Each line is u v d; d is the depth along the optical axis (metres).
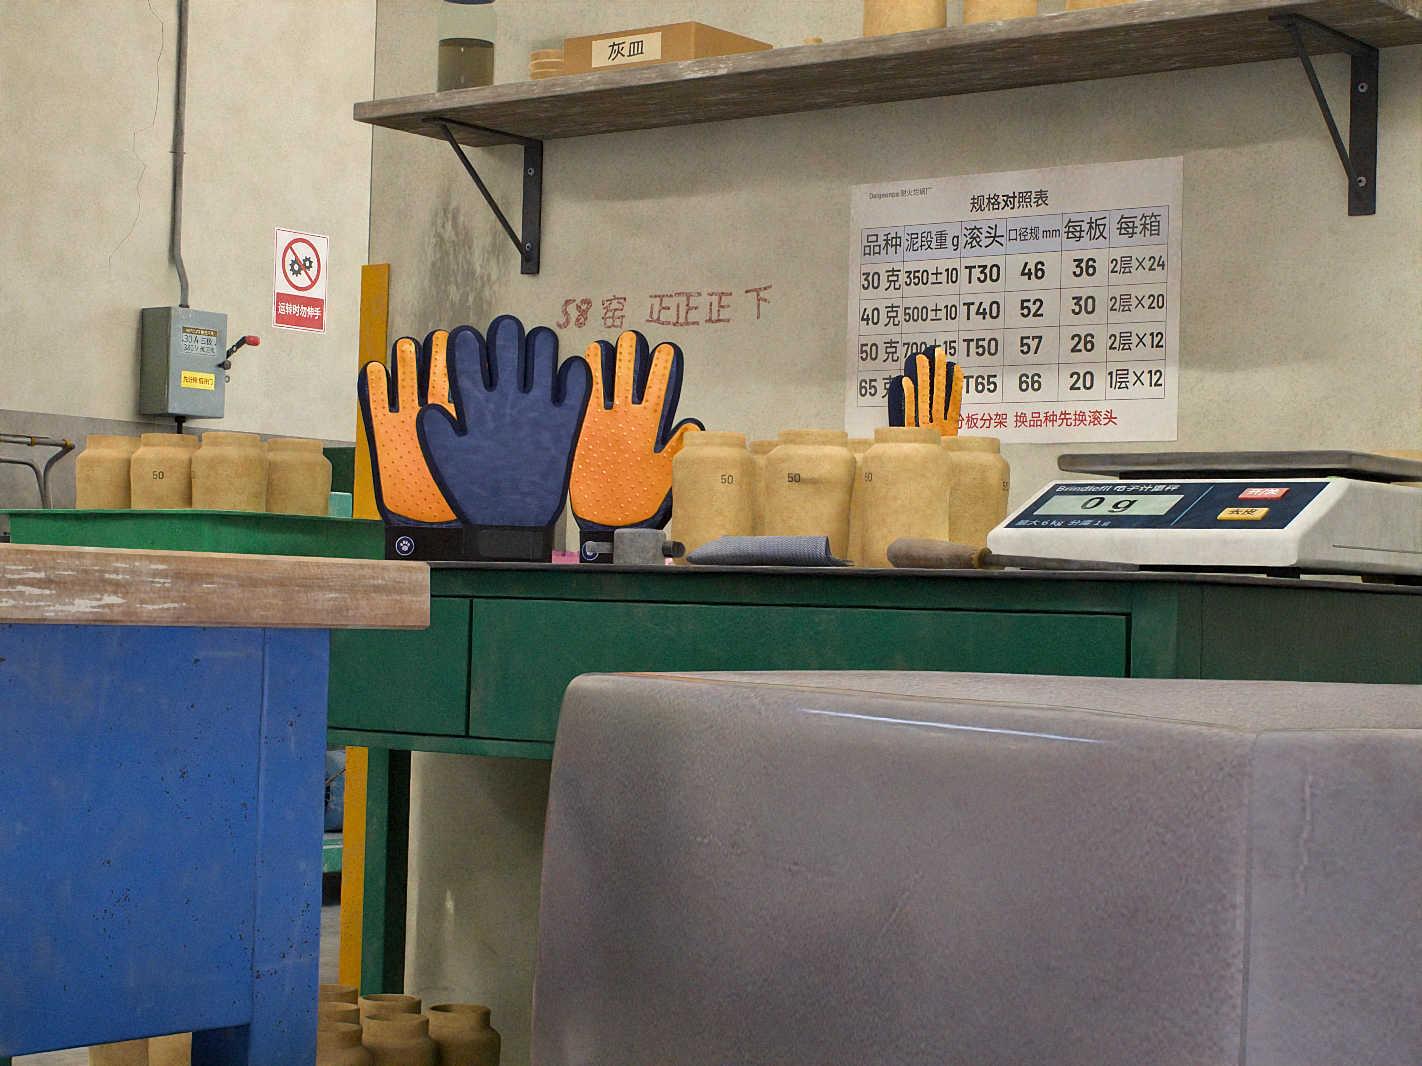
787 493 2.481
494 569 2.482
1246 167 2.794
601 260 3.318
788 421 3.136
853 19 3.103
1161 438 2.840
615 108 3.150
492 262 3.428
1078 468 2.492
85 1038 1.093
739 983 1.343
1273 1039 0.991
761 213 3.172
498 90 3.135
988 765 1.152
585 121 3.239
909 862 1.202
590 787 1.545
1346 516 2.311
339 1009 2.921
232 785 1.155
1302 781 1.006
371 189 3.564
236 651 1.156
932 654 2.184
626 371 2.678
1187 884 1.017
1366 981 1.008
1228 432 2.794
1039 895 1.102
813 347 3.119
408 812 3.403
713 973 1.371
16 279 6.629
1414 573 2.438
